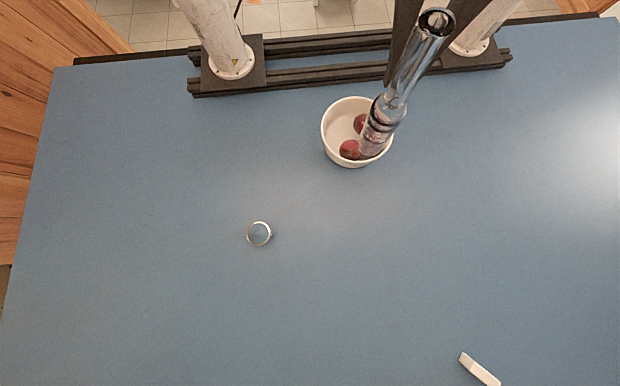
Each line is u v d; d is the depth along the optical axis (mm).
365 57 620
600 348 445
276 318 453
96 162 534
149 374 426
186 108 574
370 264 481
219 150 545
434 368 433
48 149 541
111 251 483
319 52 606
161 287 465
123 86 589
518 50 631
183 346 439
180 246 487
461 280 474
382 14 1816
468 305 462
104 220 499
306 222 503
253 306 458
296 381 426
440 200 518
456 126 568
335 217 506
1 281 1280
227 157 540
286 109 576
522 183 531
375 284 471
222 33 437
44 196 512
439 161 543
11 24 623
